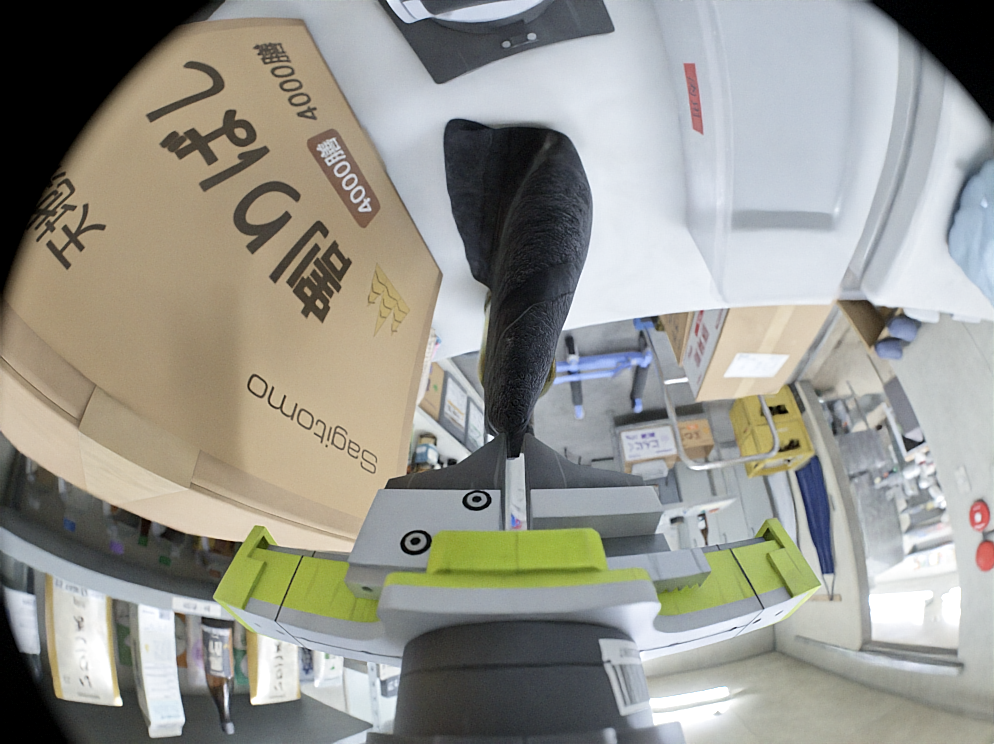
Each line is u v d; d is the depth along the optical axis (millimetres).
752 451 2020
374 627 60
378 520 77
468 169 193
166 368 54
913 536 2219
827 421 1732
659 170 207
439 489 92
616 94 140
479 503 84
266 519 102
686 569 69
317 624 58
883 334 744
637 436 2187
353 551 67
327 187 125
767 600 67
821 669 1429
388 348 205
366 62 87
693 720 1462
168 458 57
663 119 157
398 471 206
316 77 72
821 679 1283
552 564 55
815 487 1759
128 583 167
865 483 2897
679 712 1647
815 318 548
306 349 129
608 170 212
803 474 1877
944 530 1607
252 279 90
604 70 120
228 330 81
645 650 67
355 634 58
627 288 349
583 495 89
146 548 368
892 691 615
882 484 2608
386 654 62
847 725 645
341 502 146
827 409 1871
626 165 206
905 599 1577
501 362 150
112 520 201
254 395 97
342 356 157
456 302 358
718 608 68
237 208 70
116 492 81
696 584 75
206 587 450
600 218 263
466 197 223
